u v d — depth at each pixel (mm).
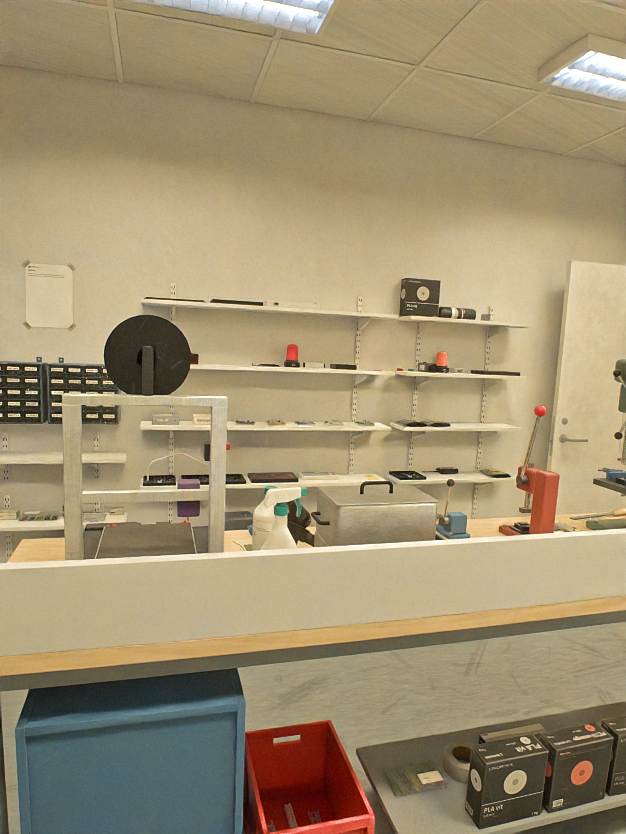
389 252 3049
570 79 2251
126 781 1154
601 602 1365
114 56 2335
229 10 1907
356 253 3000
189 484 1378
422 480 3080
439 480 3104
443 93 2548
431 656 2714
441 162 3056
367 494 1386
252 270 2865
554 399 3266
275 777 1776
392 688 2440
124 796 1157
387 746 1820
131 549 1309
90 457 2633
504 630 1352
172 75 2487
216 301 2670
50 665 1027
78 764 1121
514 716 2276
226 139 2739
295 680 2469
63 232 2604
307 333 2990
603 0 1802
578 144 3065
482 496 3433
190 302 2611
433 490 3333
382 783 1659
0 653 999
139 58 2341
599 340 3227
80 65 2419
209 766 1200
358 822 1423
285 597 1135
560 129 2877
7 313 2589
